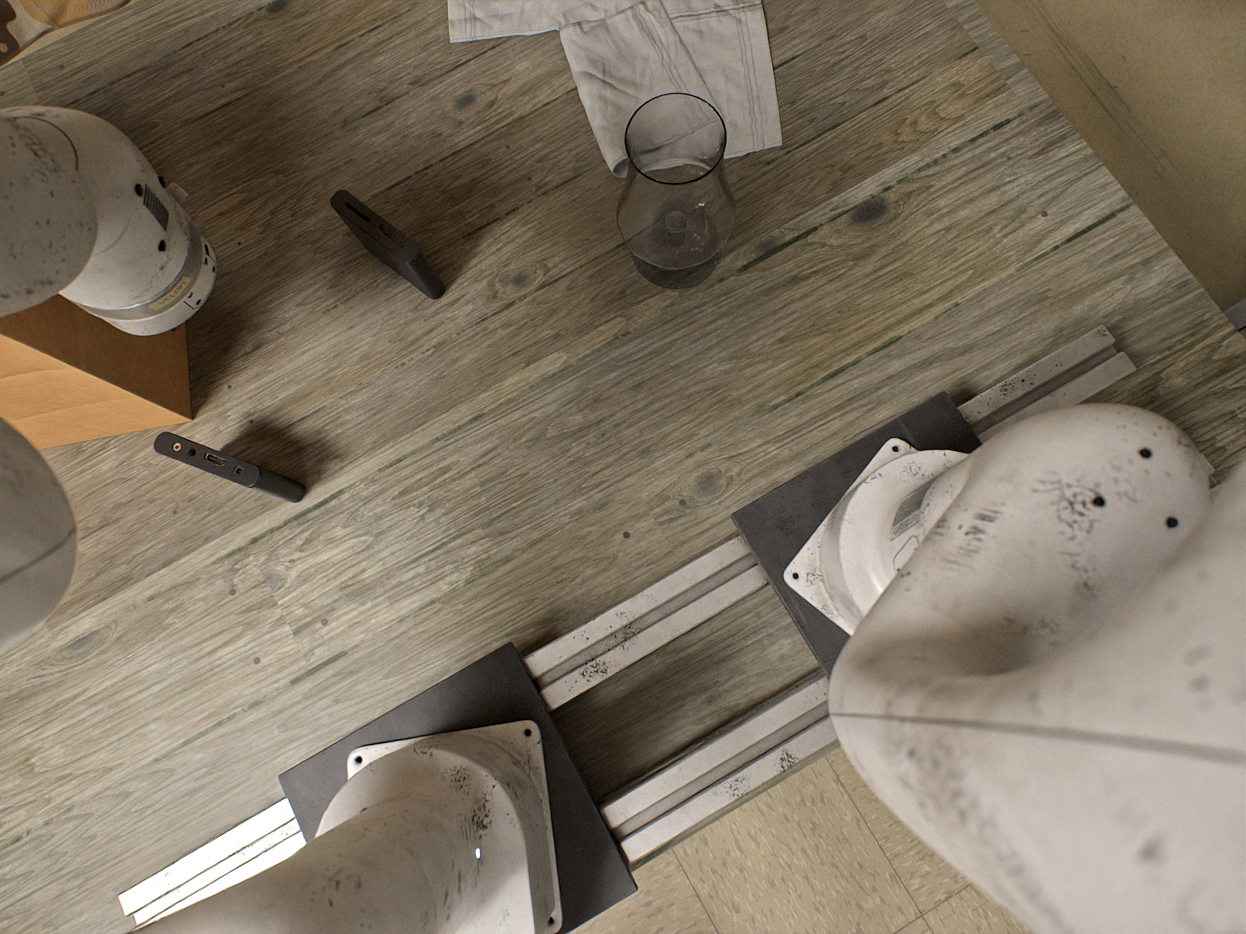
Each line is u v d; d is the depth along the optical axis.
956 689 0.171
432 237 0.677
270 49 0.724
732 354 0.642
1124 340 0.628
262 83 0.717
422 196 0.685
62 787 0.599
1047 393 0.588
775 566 0.560
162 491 0.643
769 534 0.565
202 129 0.710
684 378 0.640
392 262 0.638
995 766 0.137
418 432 0.642
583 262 0.665
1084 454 0.289
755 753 0.547
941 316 0.640
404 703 0.554
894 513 0.461
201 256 0.463
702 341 0.646
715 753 0.542
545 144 0.690
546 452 0.633
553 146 0.689
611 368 0.645
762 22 0.698
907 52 0.690
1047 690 0.132
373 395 0.650
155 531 0.636
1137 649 0.117
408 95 0.707
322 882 0.302
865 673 0.250
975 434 0.572
